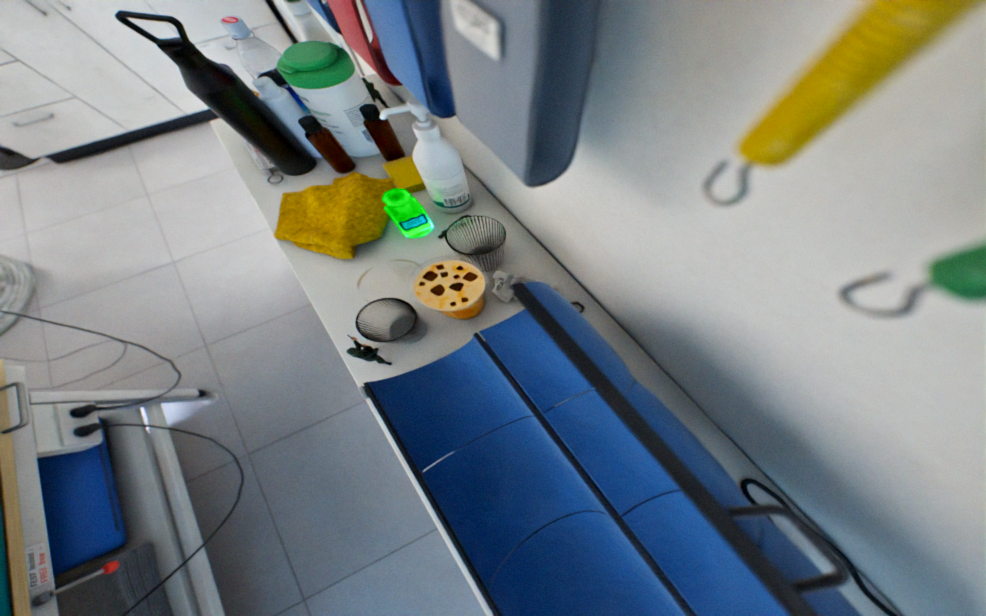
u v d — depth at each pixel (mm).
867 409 230
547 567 376
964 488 207
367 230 562
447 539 401
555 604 358
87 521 854
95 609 796
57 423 848
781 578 209
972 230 132
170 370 1337
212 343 1382
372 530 1098
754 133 121
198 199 1710
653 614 351
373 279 552
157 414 1087
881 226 156
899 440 224
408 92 668
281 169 635
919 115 124
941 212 136
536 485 413
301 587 1039
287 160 610
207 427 1243
